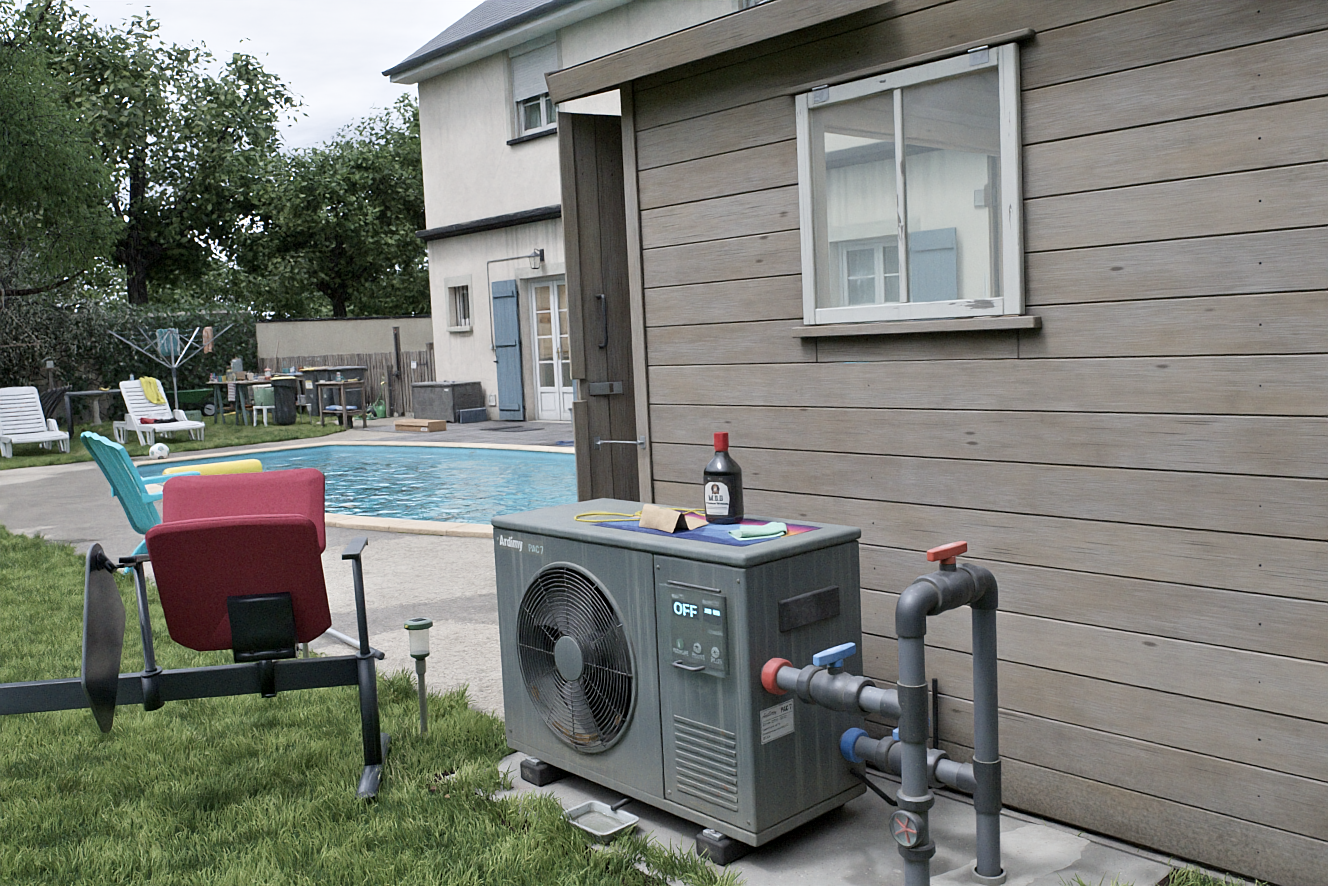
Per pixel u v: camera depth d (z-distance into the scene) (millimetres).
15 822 2916
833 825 2722
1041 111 2512
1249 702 2303
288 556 3065
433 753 3236
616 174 3715
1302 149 2133
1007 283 2587
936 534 2827
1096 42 2405
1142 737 2480
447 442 14092
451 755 3239
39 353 20900
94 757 3369
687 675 2586
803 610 2531
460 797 3003
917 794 2193
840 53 2899
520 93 16683
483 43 16433
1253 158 2199
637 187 3503
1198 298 2304
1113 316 2438
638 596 2687
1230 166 2232
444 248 18446
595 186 3681
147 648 3103
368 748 3197
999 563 2702
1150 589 2435
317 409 20927
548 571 2912
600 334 3720
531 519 3032
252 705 3877
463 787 3077
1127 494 2452
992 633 2346
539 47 16226
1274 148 2169
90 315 21302
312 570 3100
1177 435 2360
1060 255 2514
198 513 3133
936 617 2849
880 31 2804
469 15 18957
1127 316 2415
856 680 2282
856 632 2692
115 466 5839
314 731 3536
